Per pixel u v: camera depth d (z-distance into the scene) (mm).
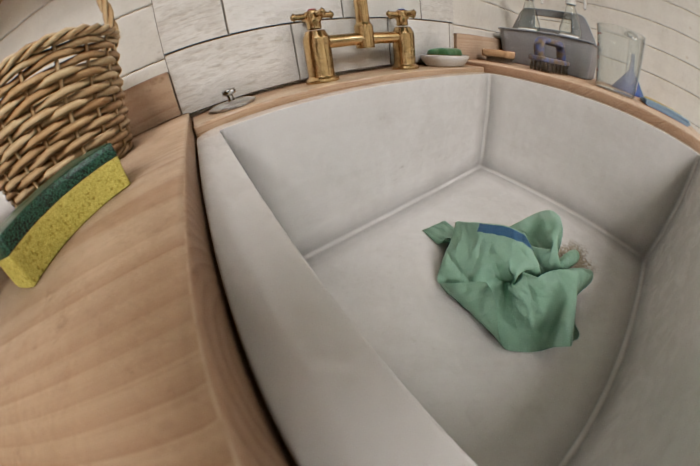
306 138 311
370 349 55
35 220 56
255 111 285
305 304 66
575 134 336
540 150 417
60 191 70
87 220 87
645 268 245
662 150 188
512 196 464
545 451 136
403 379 239
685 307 87
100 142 146
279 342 58
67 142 115
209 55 286
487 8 506
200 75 295
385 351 268
